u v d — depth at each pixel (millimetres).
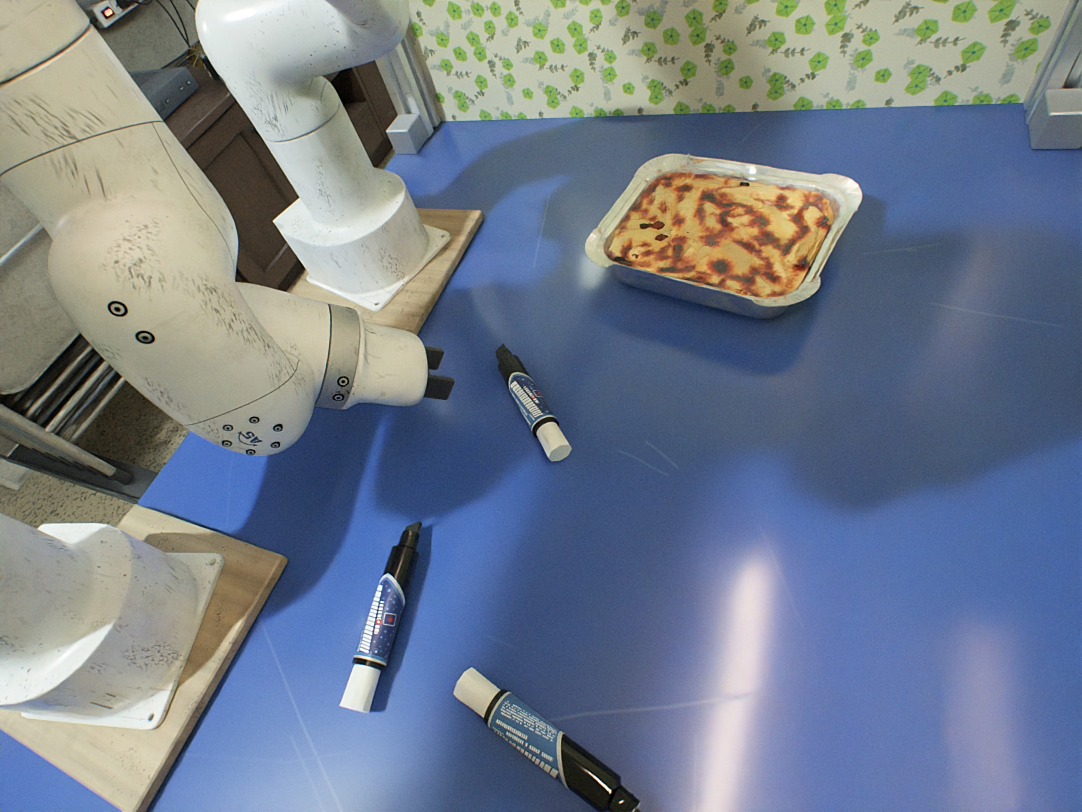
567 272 602
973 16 543
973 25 548
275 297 396
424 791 364
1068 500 370
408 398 436
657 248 541
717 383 482
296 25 440
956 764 311
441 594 435
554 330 560
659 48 663
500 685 388
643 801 334
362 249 585
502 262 636
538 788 350
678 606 390
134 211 278
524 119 797
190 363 305
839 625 361
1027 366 427
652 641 381
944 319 466
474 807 352
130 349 291
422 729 384
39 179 266
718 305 517
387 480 506
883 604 362
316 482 524
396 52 739
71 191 272
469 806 353
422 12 725
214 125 1541
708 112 702
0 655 362
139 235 273
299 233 605
